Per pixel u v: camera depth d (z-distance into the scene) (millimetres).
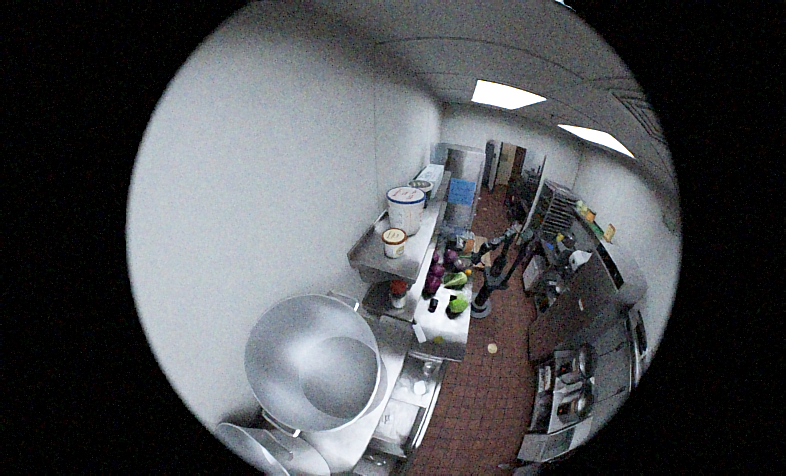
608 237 1076
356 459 147
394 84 704
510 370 1482
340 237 629
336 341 485
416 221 817
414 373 1006
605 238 1134
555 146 1992
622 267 570
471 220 2705
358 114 534
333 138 459
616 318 600
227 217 211
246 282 267
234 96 132
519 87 740
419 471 458
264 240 313
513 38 225
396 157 996
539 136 2042
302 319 386
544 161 2266
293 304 346
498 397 1210
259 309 300
